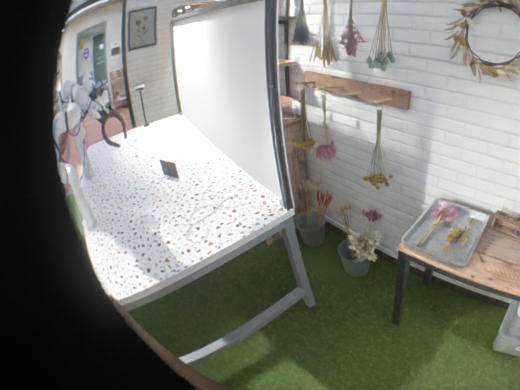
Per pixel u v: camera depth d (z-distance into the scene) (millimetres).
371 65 1146
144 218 701
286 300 1066
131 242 546
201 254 664
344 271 1567
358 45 1367
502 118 1079
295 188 1821
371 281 1499
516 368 832
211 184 1056
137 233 607
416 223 1064
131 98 2093
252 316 1071
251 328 839
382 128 1421
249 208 958
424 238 992
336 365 891
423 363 949
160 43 2332
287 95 1769
